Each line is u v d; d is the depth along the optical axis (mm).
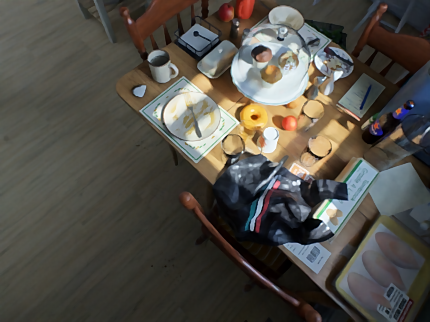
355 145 1011
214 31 1189
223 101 1051
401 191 949
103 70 1988
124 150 1757
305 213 818
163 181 1693
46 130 1779
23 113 1816
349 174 887
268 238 857
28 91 1883
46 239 1524
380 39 1156
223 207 890
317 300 1175
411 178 971
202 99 1030
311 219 826
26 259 1480
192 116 1005
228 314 1436
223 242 742
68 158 1714
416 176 976
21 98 1859
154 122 993
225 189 897
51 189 1633
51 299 1414
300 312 689
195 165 943
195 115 1007
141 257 1517
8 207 1579
